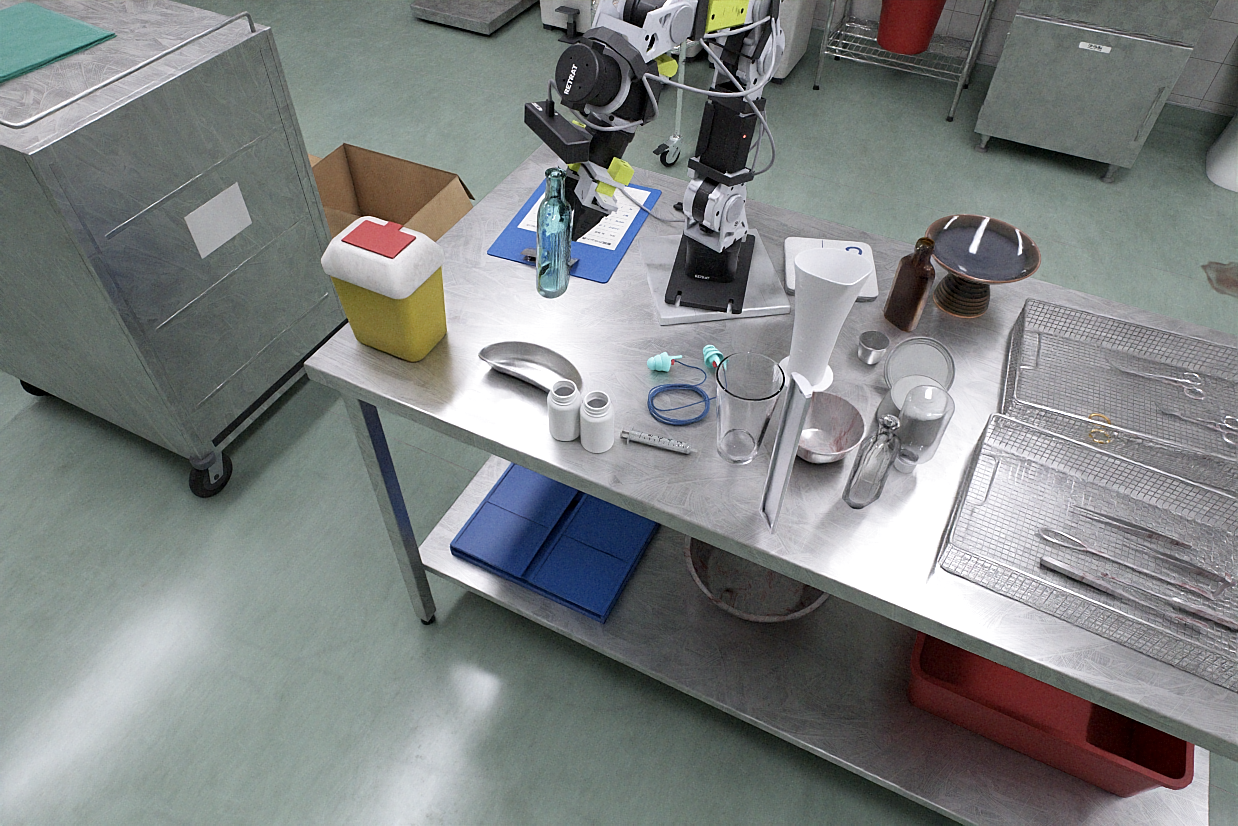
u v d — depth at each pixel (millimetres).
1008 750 1530
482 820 1639
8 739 1729
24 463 2218
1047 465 1170
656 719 1781
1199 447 1196
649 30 932
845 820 1650
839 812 1660
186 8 1810
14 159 1431
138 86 1564
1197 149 3424
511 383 1264
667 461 1167
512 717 1778
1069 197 3167
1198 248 2961
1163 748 1446
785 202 3111
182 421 1900
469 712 1784
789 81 3767
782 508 1115
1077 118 3081
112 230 1582
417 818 1639
